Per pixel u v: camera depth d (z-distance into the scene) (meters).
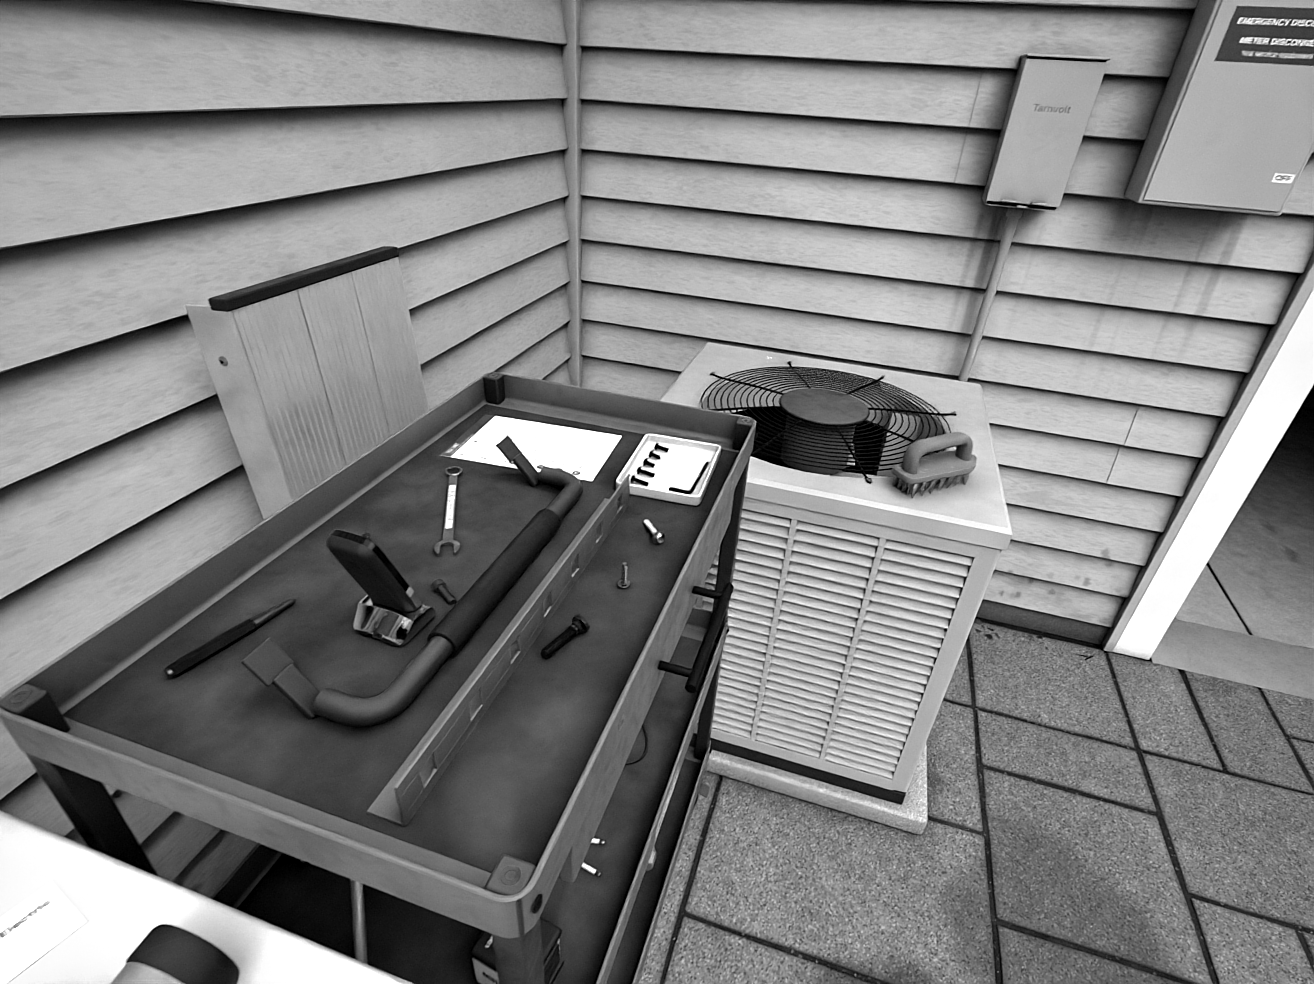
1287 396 1.446
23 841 0.520
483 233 1.384
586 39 1.525
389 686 0.561
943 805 1.437
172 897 0.491
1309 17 1.098
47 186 0.652
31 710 0.505
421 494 0.849
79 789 0.554
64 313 0.686
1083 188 1.385
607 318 1.839
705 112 1.537
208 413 0.871
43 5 0.626
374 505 0.823
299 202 0.942
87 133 0.680
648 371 1.893
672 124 1.565
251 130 0.848
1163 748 1.593
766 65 1.457
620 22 1.494
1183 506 1.615
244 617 0.651
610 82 1.557
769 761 1.426
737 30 1.435
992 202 1.392
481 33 1.222
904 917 1.239
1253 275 1.382
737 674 1.338
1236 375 1.477
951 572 1.083
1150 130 1.298
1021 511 1.768
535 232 1.577
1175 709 1.698
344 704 0.538
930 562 1.090
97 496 0.755
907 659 1.192
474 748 0.540
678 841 1.171
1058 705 1.689
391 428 1.045
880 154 1.467
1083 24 1.272
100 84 0.673
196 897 0.493
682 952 1.170
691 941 1.186
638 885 0.816
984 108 1.372
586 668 0.618
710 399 1.444
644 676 0.593
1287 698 1.749
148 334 0.781
